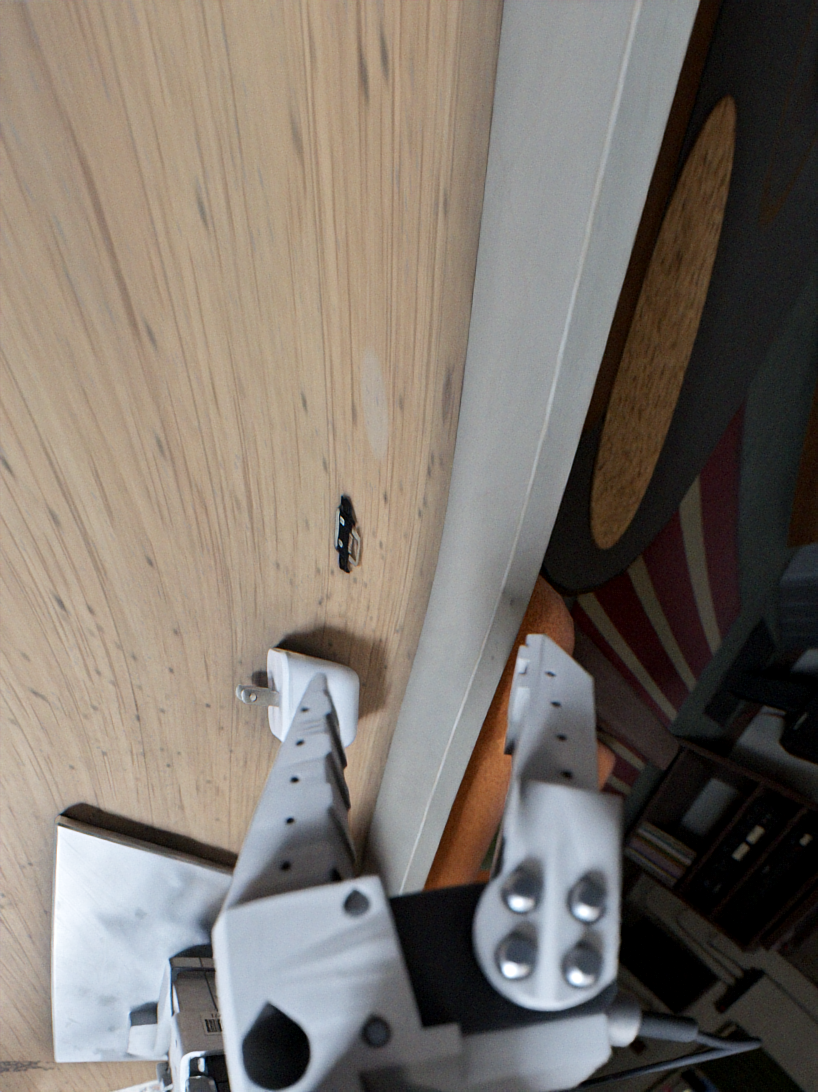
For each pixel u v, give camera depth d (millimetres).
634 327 272
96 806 141
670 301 277
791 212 297
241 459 102
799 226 303
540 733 60
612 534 337
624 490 320
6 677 106
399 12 92
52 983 177
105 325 89
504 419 105
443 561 133
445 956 56
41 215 84
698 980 1573
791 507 852
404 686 173
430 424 115
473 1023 56
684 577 810
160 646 116
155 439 96
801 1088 1561
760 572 921
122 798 145
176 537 104
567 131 90
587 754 59
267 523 110
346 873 69
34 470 92
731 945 1679
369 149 95
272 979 53
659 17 83
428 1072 55
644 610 821
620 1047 2195
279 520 110
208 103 86
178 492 100
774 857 1186
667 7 83
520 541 110
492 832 294
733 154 268
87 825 142
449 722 158
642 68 84
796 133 280
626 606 792
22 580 98
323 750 61
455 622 137
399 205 99
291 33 88
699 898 1671
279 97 89
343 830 69
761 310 313
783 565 946
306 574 121
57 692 112
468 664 140
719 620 949
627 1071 89
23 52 80
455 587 132
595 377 98
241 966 53
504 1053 57
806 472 764
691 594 850
